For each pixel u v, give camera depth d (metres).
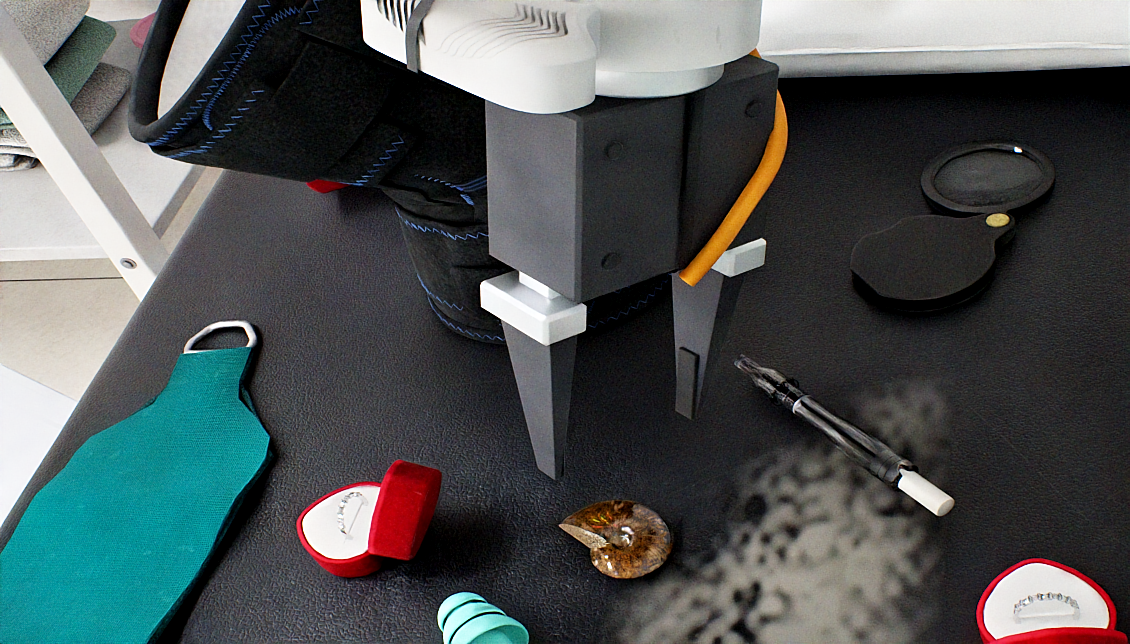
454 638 0.532
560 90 0.382
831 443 0.592
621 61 0.418
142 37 1.539
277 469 0.653
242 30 0.507
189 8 0.641
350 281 0.742
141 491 0.651
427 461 0.635
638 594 0.558
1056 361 0.597
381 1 0.421
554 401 0.491
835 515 0.561
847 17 0.712
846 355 0.627
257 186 0.827
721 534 0.570
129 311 1.681
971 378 0.601
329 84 0.523
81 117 1.486
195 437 0.672
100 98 1.511
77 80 1.454
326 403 0.678
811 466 0.586
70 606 0.606
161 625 0.589
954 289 0.626
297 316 0.731
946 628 0.518
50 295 1.740
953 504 0.546
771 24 0.727
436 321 0.703
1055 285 0.629
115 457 0.674
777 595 0.544
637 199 0.451
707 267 0.477
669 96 0.437
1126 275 0.624
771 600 0.539
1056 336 0.608
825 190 0.712
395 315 0.714
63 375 1.619
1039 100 0.727
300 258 0.766
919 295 0.628
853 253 0.659
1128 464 0.551
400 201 0.644
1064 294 0.624
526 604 0.566
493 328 0.673
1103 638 0.456
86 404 0.719
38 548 0.641
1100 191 0.667
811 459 0.588
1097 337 0.602
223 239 0.796
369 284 0.737
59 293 1.739
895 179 0.707
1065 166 0.685
